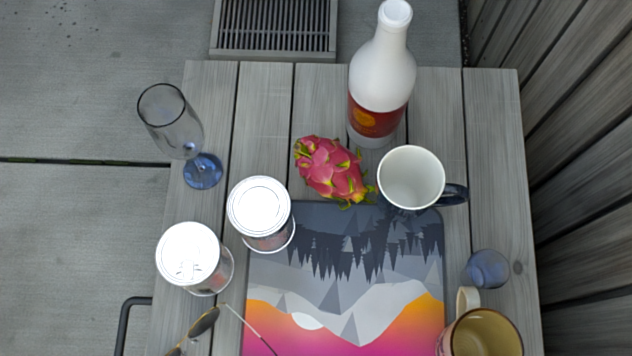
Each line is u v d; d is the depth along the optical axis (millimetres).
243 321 676
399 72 601
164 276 621
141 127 1415
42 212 1341
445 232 744
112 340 1238
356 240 738
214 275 641
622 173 703
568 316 840
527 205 755
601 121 761
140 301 733
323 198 762
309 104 811
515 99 810
